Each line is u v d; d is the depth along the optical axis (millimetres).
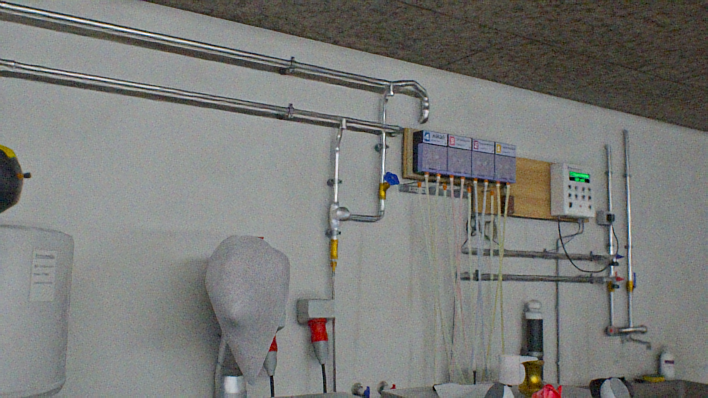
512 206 2972
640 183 3601
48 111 2066
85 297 2076
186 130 2294
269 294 1859
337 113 2623
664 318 3611
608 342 3351
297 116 2528
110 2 2195
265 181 2434
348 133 2642
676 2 2162
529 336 2958
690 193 3841
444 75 2931
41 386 1412
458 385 2179
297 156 2513
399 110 2784
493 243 2997
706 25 2347
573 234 3208
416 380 2710
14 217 1990
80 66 2128
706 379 3769
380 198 2635
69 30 2119
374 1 2220
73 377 2037
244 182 2391
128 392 2118
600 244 3383
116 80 2086
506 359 2447
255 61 2455
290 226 2472
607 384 2039
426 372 2740
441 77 2921
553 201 3140
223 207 2341
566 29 2422
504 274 2915
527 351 2959
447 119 2918
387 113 2750
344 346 2548
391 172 2735
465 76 2996
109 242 2128
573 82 3066
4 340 1325
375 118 2716
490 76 3009
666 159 3746
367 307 2618
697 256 3824
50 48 2085
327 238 2550
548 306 3147
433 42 2593
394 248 2710
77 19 2036
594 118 3445
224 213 2341
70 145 2092
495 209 2968
